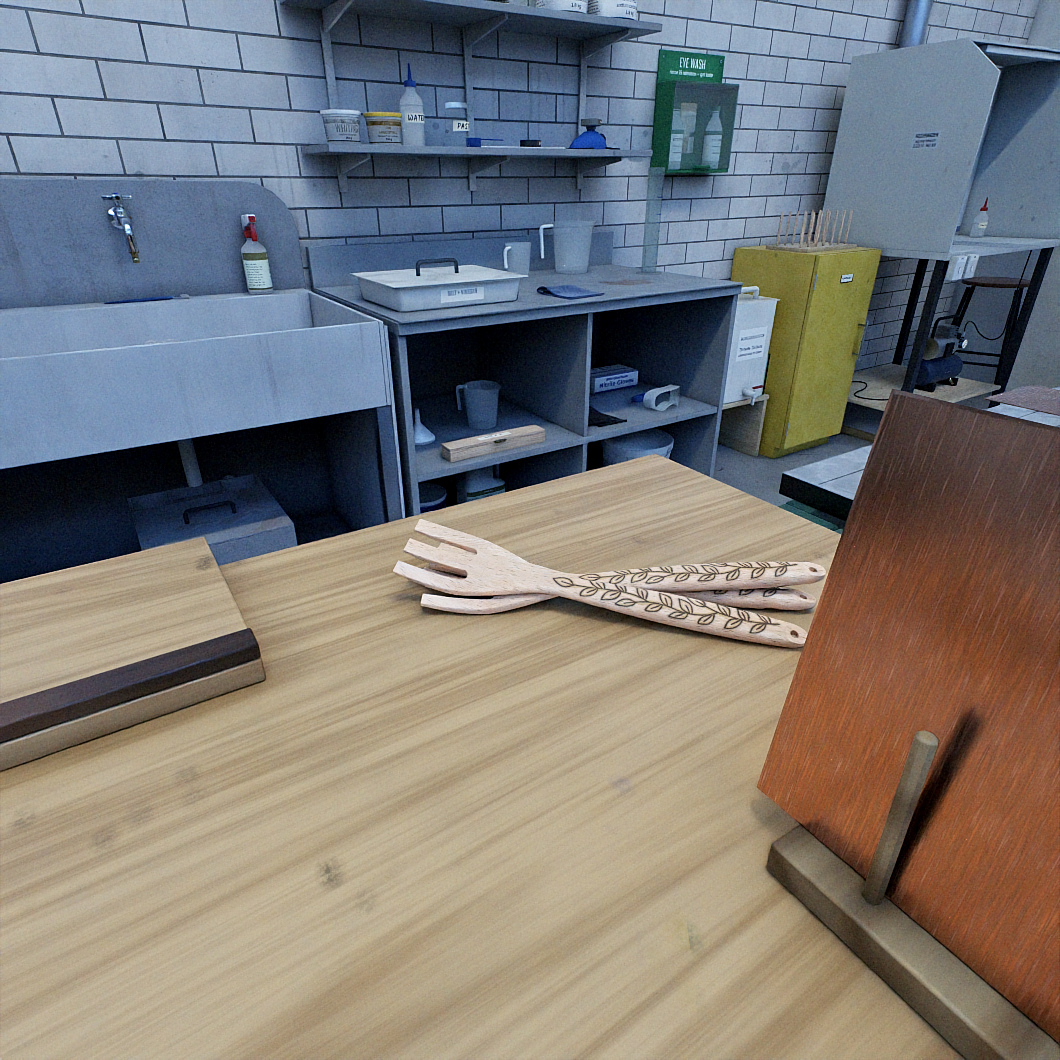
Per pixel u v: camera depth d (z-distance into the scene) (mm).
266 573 564
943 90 2676
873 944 277
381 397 1752
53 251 1821
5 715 374
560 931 295
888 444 268
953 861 265
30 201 1760
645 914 302
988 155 3378
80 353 1377
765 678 443
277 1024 265
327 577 557
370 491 2121
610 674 447
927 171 2788
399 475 1868
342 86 2056
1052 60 2940
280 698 428
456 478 2533
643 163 2711
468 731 401
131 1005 272
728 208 3031
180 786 367
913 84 2758
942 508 254
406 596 531
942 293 4185
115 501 2151
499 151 2109
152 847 334
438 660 460
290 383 1616
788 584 502
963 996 257
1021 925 248
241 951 289
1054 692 231
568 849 331
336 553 593
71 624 470
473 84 2253
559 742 393
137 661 433
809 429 3223
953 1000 255
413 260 2323
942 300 4215
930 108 2727
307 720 410
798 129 3070
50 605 491
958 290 4221
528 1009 268
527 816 348
